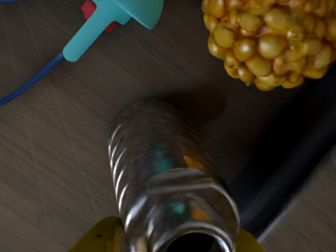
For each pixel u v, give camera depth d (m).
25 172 0.233
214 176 0.173
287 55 0.191
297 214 0.208
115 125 0.222
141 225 0.168
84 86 0.225
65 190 0.237
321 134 0.210
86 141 0.232
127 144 0.199
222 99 0.235
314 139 0.211
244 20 0.188
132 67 0.226
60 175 0.235
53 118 0.227
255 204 0.216
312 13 0.189
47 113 0.226
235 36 0.194
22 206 0.237
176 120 0.209
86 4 0.199
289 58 0.192
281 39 0.188
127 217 0.167
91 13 0.197
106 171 0.237
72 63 0.222
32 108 0.225
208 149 0.240
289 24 0.185
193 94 0.232
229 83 0.233
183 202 0.163
